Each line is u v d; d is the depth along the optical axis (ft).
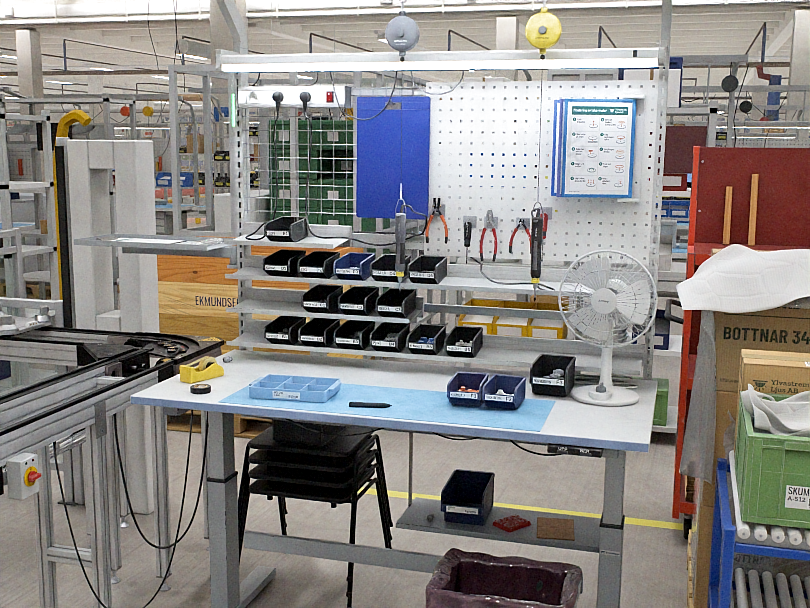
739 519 8.283
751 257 10.244
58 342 13.270
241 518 11.964
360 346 11.258
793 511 8.022
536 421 9.139
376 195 11.305
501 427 8.933
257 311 11.435
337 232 11.597
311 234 11.701
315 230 11.672
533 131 10.767
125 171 14.013
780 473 7.988
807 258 10.054
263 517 14.829
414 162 11.121
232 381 10.579
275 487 11.915
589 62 9.989
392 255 11.379
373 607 11.983
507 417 9.264
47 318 14.199
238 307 11.708
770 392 9.153
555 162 10.660
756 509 8.095
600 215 10.710
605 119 10.331
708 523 10.670
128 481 14.358
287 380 10.194
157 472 12.111
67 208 14.466
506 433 8.874
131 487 14.866
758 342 10.229
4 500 15.419
